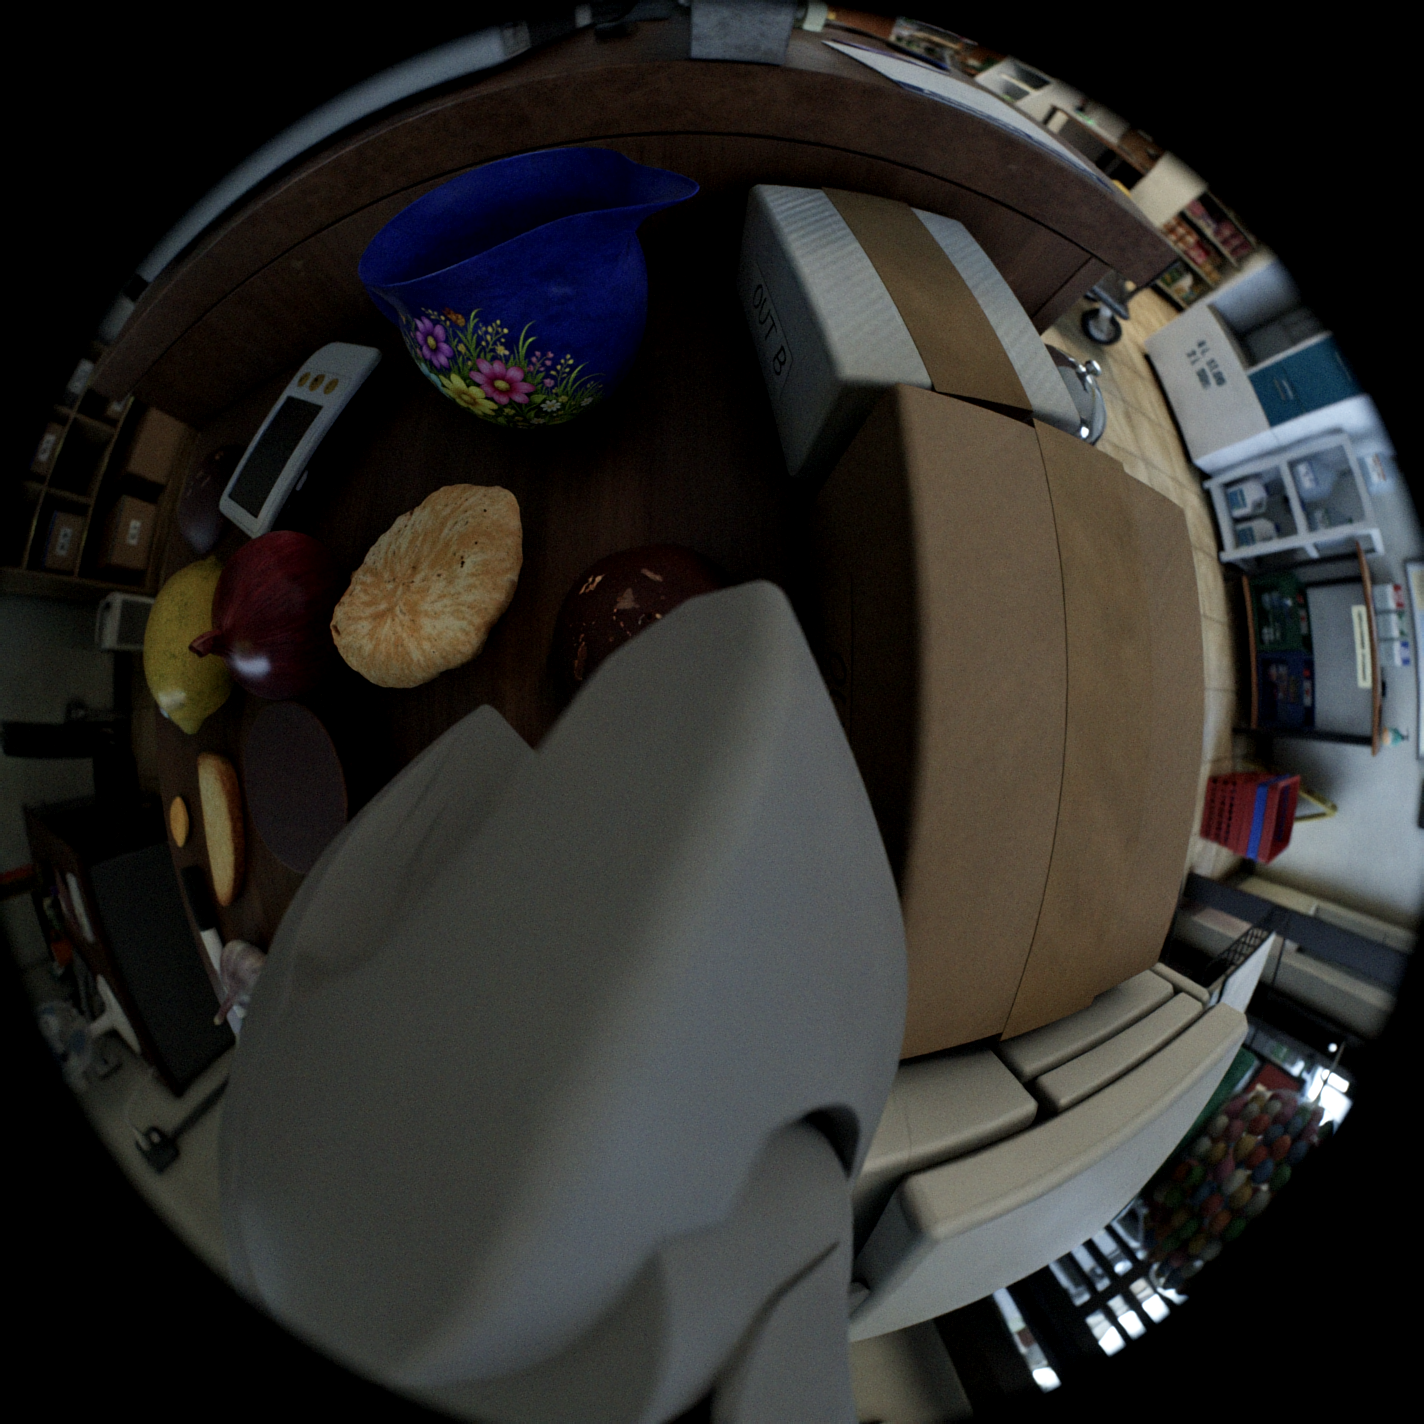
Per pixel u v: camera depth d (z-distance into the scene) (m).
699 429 0.187
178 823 0.168
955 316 0.111
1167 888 0.109
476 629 0.137
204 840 0.181
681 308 0.181
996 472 0.096
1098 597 0.099
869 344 0.111
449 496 0.131
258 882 0.186
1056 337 0.975
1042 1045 0.112
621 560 0.167
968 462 0.095
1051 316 0.160
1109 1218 0.069
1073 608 0.099
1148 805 0.105
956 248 0.108
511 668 0.190
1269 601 0.877
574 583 0.177
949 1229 0.054
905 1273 0.055
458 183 0.061
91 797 0.541
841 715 0.150
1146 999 0.111
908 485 0.097
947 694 0.098
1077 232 0.079
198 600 0.125
